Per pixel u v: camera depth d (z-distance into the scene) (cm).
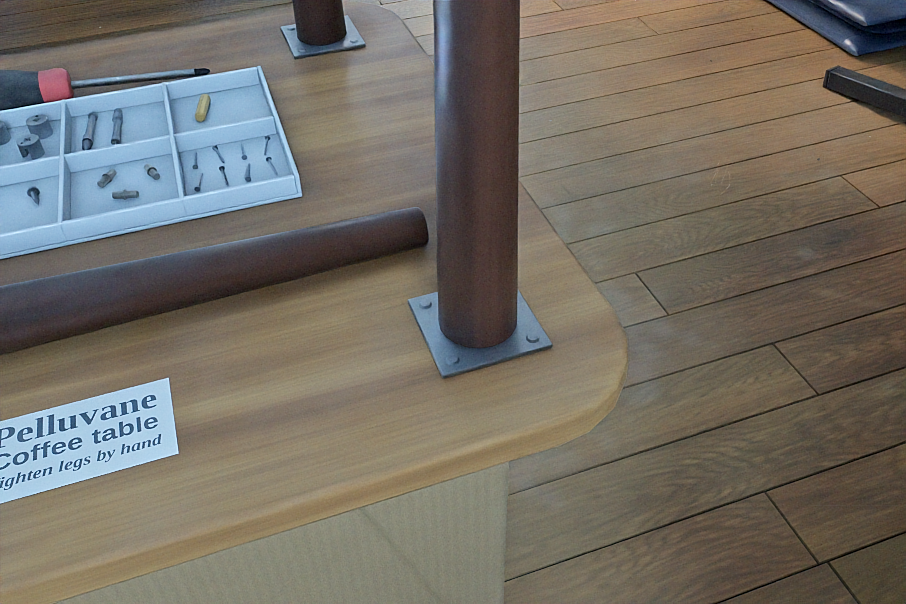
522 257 47.9
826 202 114.1
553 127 130.4
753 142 125.7
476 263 38.5
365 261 47.6
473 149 34.4
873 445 83.9
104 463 37.9
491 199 36.2
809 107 132.8
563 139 127.8
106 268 43.4
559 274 46.8
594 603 72.4
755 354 93.6
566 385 40.7
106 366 42.4
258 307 45.4
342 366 42.0
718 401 88.7
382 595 59.9
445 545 58.5
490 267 38.7
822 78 139.6
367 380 41.3
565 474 82.3
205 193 50.7
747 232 109.7
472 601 65.4
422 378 41.3
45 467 37.8
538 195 117.1
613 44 150.8
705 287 102.0
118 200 52.7
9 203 52.8
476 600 65.6
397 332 43.7
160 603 51.3
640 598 72.6
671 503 79.6
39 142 56.3
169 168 55.2
